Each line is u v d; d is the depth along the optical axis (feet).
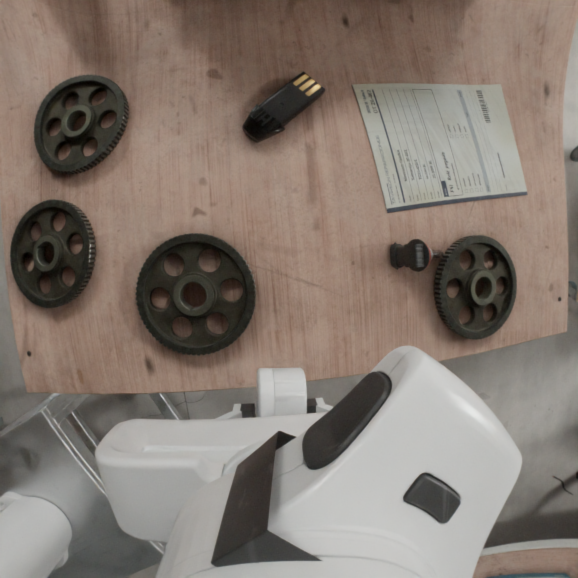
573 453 4.527
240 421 0.663
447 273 1.149
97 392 1.164
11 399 3.793
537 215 1.204
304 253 1.159
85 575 1.808
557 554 3.841
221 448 0.566
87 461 1.800
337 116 1.114
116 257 1.118
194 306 1.155
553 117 1.161
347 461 0.256
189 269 1.109
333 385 4.037
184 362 1.173
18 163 1.043
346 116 1.115
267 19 1.048
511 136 1.156
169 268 1.135
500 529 4.599
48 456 1.697
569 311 4.209
